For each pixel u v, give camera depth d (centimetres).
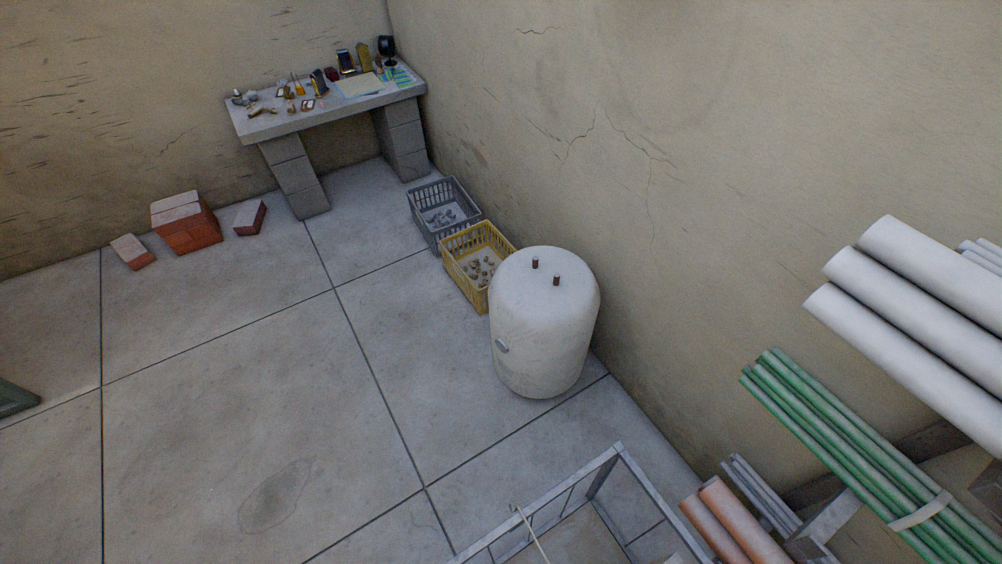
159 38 198.0
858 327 52.5
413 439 173.7
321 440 173.8
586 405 181.9
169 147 228.9
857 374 89.2
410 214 259.7
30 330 209.4
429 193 252.3
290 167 231.5
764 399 92.6
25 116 191.7
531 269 144.2
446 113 229.6
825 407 84.5
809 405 87.4
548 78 138.2
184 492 162.0
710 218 105.3
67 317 214.0
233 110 219.2
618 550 142.4
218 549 150.1
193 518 156.3
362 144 286.4
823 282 87.2
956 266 46.3
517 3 135.7
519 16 137.6
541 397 172.5
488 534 98.3
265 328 208.5
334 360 196.9
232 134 240.8
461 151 234.3
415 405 182.8
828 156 76.4
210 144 238.3
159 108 215.4
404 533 152.5
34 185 209.6
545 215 180.4
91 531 154.1
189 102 220.3
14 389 175.2
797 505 114.6
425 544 150.3
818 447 85.9
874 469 79.0
